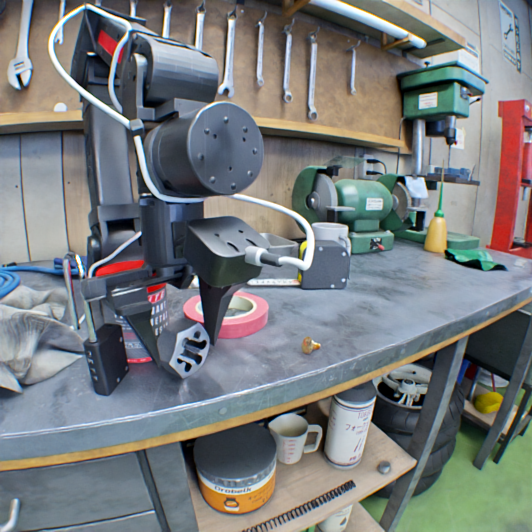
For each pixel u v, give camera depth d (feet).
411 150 3.785
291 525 1.515
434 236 2.880
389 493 2.864
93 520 0.812
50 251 2.300
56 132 2.100
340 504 1.652
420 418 1.939
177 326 0.961
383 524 2.259
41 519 0.719
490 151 4.863
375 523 2.327
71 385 0.856
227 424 0.928
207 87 0.776
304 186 2.705
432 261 2.562
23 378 0.815
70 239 2.368
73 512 0.771
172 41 0.815
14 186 2.050
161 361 0.927
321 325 1.374
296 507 1.596
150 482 0.964
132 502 0.867
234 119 0.636
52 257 2.318
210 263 0.634
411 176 2.848
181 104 0.654
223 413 0.896
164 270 0.788
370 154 3.578
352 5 2.503
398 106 3.519
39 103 1.927
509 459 3.232
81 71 1.128
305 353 1.133
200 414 0.865
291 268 2.250
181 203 0.794
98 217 1.158
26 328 0.865
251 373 1.011
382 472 1.856
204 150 0.602
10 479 0.653
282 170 3.117
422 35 2.916
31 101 1.892
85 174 2.305
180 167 0.620
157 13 2.126
